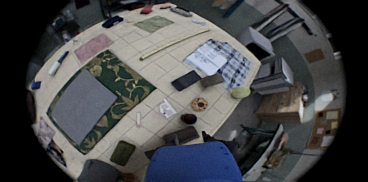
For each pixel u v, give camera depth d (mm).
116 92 382
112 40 435
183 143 391
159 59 494
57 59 287
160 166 73
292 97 1138
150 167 72
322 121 530
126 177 264
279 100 1379
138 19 519
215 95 537
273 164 580
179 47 546
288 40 1108
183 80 450
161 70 484
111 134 342
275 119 1381
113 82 389
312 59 921
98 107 330
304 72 1288
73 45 342
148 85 433
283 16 756
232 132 1494
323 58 663
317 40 562
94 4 646
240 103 1672
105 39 422
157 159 90
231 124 1522
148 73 462
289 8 500
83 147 251
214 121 500
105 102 346
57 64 267
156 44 510
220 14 1557
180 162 79
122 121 376
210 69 550
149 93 432
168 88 473
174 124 440
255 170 616
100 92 348
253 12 1093
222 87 563
